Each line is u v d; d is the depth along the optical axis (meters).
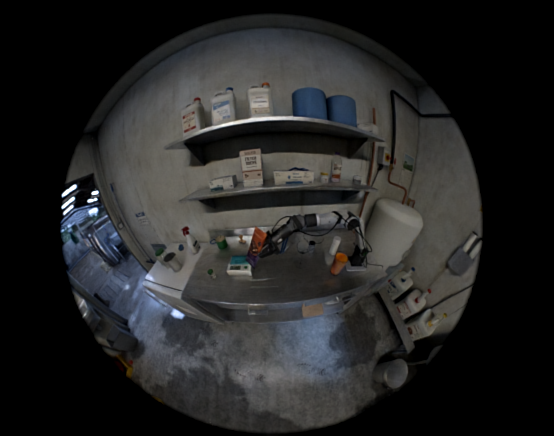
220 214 0.866
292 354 0.663
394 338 0.418
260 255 0.461
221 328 0.903
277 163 0.683
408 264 0.760
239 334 0.865
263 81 0.367
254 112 0.392
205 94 0.373
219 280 0.595
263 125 0.430
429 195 0.468
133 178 0.579
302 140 0.600
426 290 0.402
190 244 0.796
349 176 0.722
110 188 0.531
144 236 0.971
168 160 0.585
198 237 0.988
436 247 0.393
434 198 0.409
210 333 0.827
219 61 0.222
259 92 0.330
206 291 0.524
